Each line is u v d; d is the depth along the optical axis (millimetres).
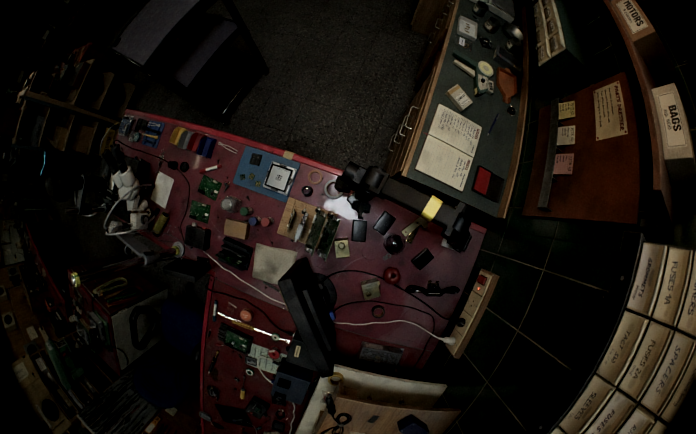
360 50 1641
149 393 797
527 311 556
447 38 829
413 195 564
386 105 1681
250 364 934
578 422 142
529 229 678
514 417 383
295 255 921
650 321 107
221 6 1525
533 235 649
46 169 1384
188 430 946
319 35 1616
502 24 828
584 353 213
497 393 498
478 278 819
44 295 703
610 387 126
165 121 856
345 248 864
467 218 554
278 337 932
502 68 821
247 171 891
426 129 853
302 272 721
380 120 1687
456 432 542
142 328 1316
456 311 948
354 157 1697
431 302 957
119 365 952
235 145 885
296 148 1676
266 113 1648
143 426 695
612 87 299
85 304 880
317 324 657
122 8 1198
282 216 900
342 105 1669
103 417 445
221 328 913
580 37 361
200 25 936
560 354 365
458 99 821
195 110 1612
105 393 663
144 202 747
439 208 540
